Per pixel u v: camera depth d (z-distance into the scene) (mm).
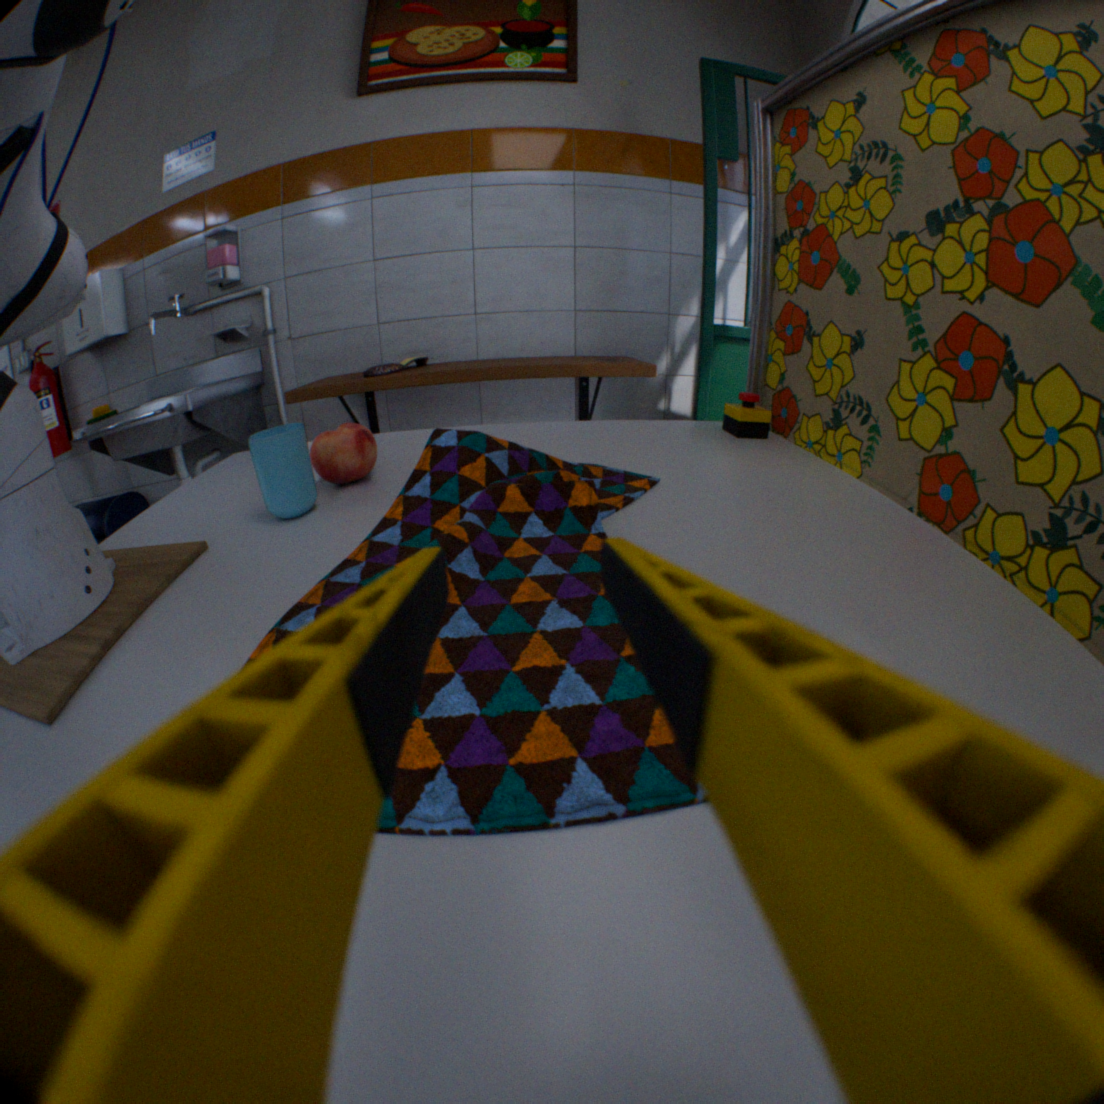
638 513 449
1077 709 161
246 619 286
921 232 338
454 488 426
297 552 381
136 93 442
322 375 1189
